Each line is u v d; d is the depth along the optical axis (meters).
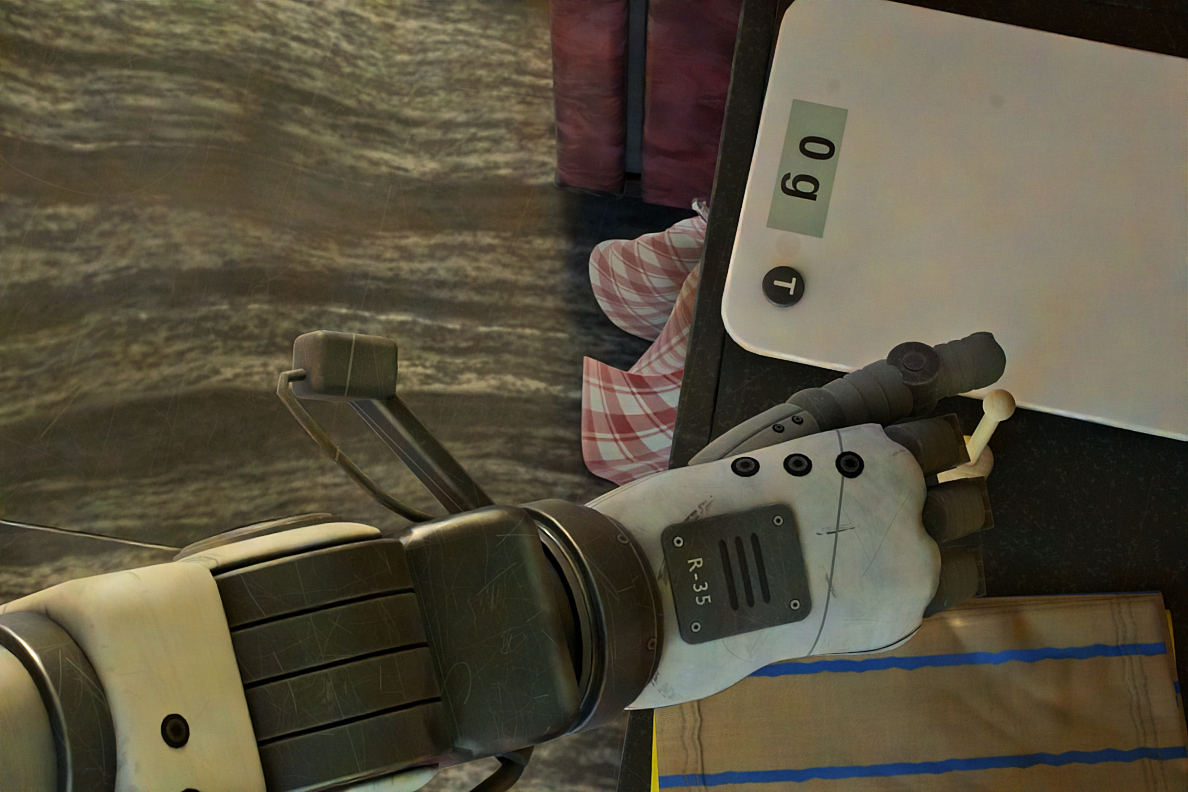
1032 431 1.118
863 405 0.791
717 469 0.759
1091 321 1.113
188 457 1.966
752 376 1.126
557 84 1.795
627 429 1.444
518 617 0.705
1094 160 1.134
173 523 1.951
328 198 2.024
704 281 1.138
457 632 0.702
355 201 2.023
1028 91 1.143
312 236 2.015
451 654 0.701
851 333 1.112
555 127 1.883
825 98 1.142
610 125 1.846
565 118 1.847
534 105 2.045
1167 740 1.072
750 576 0.747
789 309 1.115
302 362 0.734
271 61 2.056
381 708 0.666
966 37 1.150
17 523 1.953
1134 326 1.112
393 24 2.065
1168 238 1.124
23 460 1.966
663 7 1.645
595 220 2.018
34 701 0.609
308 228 2.017
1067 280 1.118
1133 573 1.101
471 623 0.703
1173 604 1.097
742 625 0.747
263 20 2.066
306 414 0.726
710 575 0.743
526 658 0.704
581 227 2.016
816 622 0.755
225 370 1.985
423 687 0.680
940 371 0.797
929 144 1.136
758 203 1.129
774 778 1.068
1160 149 1.135
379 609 0.673
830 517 0.757
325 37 2.062
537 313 1.997
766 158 1.135
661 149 1.872
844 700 1.077
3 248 2.013
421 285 2.003
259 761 0.653
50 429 1.972
